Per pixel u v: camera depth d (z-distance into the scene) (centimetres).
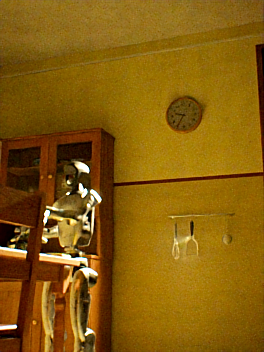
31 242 174.7
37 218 176.0
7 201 161.0
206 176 390.9
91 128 401.4
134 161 415.5
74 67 459.2
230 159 387.4
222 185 384.7
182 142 404.6
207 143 397.0
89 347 253.5
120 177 416.5
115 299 393.0
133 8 388.5
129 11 392.6
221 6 384.8
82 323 252.9
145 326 379.7
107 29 419.4
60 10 392.1
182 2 380.0
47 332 268.3
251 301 357.4
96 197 271.3
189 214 388.4
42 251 422.6
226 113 397.4
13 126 467.5
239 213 375.1
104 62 449.1
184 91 414.8
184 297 374.6
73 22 409.1
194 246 381.1
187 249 382.4
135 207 405.5
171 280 381.1
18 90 475.5
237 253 368.7
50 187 402.9
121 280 395.0
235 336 355.5
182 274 379.2
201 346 362.0
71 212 258.2
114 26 414.7
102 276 379.2
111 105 436.0
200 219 384.4
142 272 390.5
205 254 376.7
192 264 378.4
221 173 387.3
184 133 405.3
